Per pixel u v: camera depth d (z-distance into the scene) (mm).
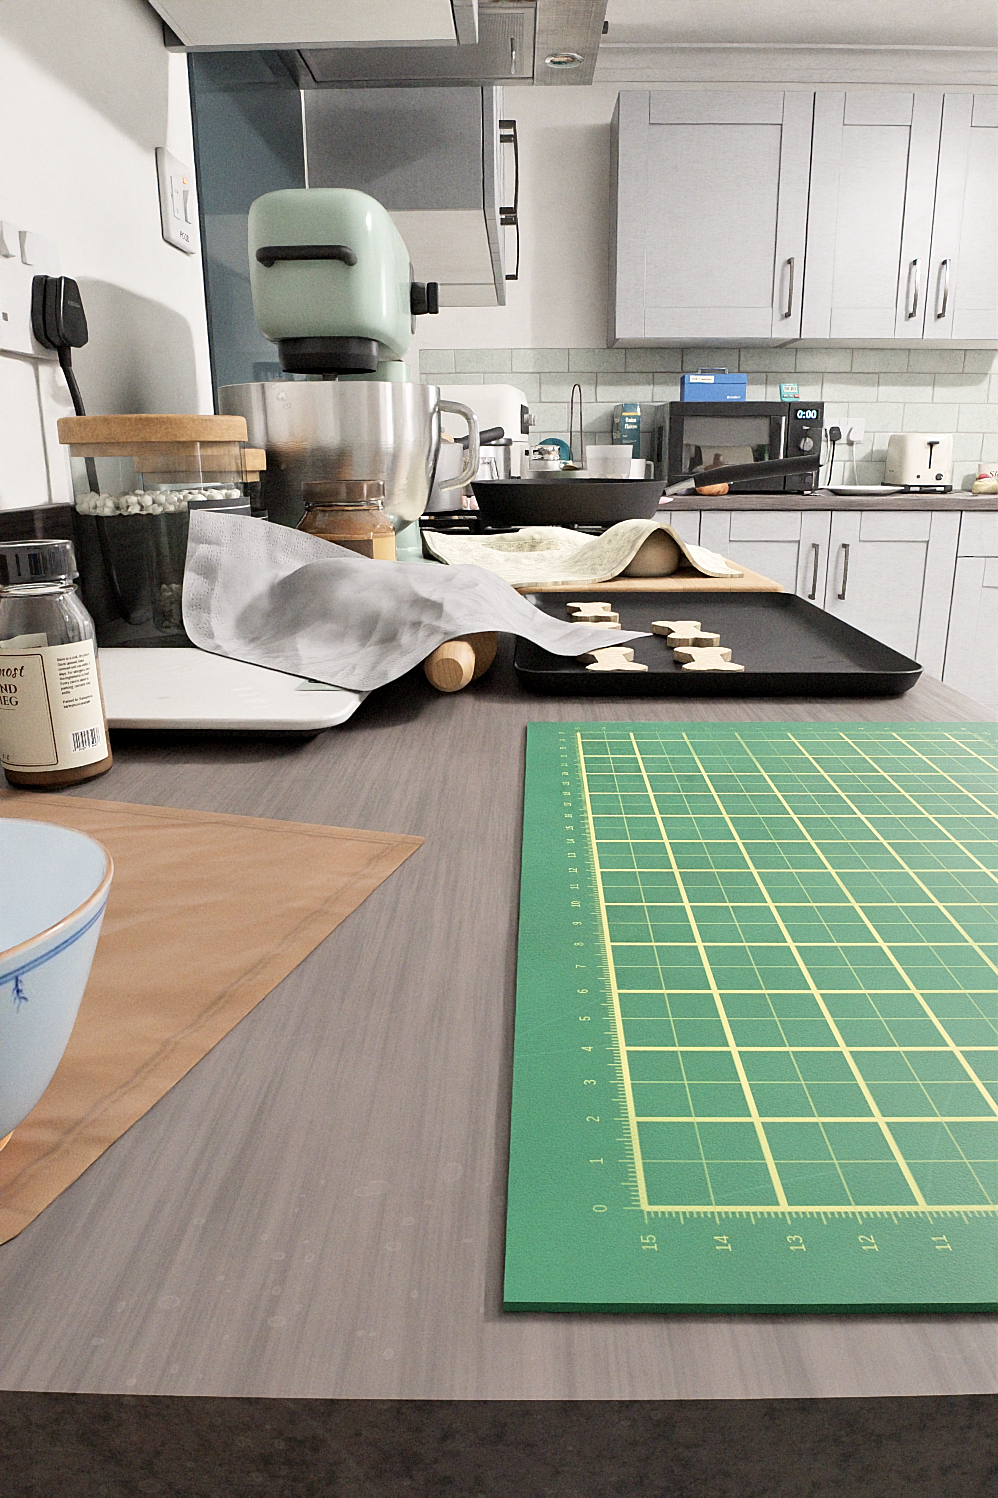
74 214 788
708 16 2924
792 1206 178
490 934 285
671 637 679
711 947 272
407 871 329
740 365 3486
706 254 3107
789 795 392
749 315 3150
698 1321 156
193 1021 240
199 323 1105
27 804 391
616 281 3125
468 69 1504
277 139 1425
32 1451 148
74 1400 144
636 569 937
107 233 853
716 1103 206
